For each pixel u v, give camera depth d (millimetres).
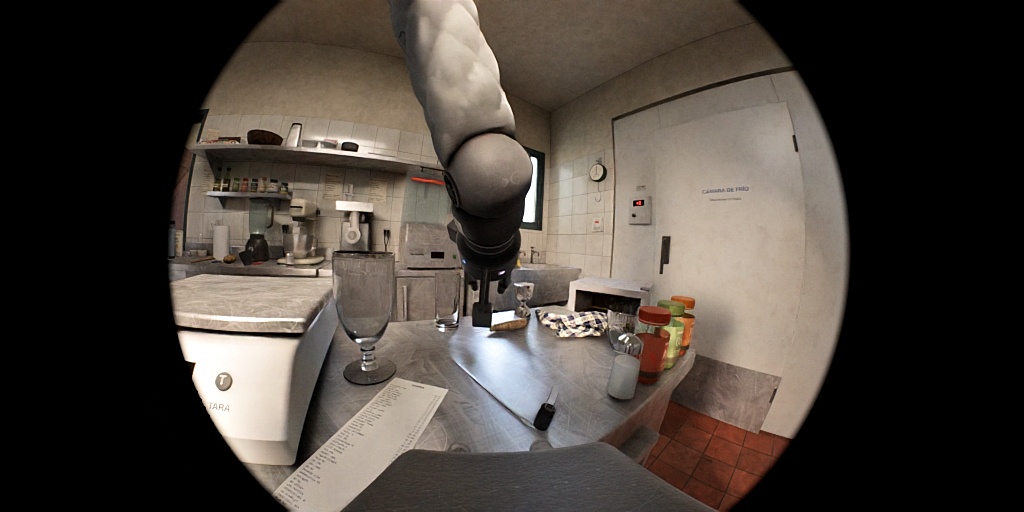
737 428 818
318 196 1421
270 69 1016
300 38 1058
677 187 1335
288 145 1110
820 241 609
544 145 2557
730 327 1007
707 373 1078
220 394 82
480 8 1151
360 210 1310
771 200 824
